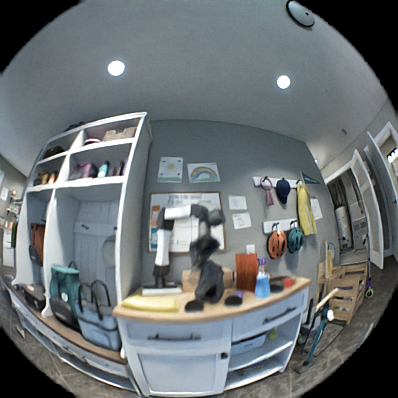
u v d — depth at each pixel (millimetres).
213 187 1054
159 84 924
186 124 1332
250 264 537
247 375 206
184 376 202
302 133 1340
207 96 1080
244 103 1118
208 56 655
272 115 1198
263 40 376
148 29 357
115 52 494
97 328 314
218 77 861
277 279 554
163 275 667
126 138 818
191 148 1195
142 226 910
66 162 710
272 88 855
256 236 922
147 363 231
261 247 891
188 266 827
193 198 992
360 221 1319
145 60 656
